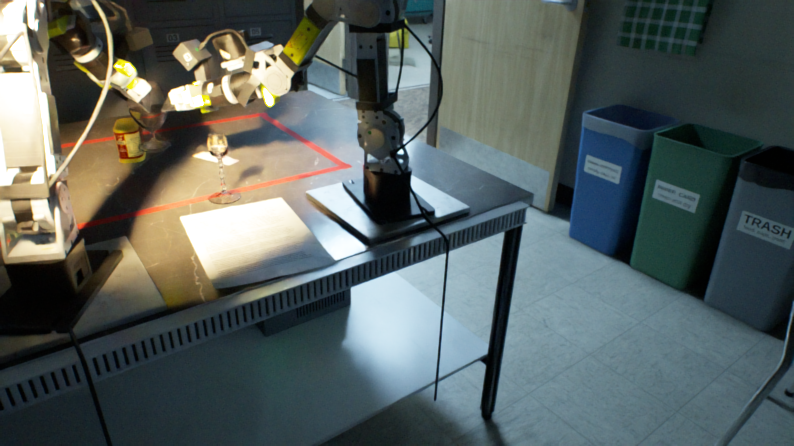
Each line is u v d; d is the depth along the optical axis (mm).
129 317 800
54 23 951
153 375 1375
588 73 2568
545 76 2552
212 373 1388
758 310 1961
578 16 2332
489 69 2832
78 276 866
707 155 1939
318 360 1442
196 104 1111
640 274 2291
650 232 2212
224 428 1237
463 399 1643
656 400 1664
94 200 1155
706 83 2166
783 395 1699
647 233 2224
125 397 1309
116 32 1112
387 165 1098
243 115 1710
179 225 1070
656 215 2168
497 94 2830
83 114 1805
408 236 1063
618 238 2372
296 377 1385
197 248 995
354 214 1108
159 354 806
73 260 814
